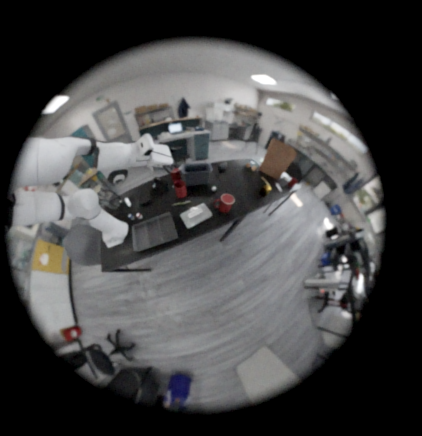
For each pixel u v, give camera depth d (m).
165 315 0.843
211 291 0.974
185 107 1.808
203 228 0.535
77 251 0.474
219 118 2.403
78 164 1.569
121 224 0.501
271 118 1.930
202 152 1.987
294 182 0.642
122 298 0.902
